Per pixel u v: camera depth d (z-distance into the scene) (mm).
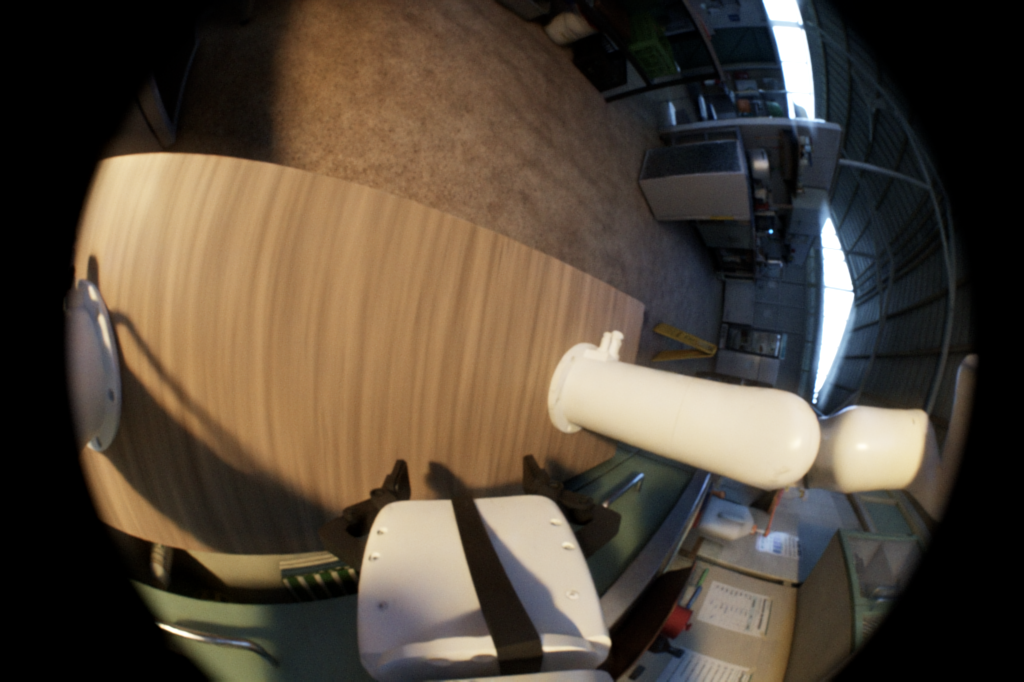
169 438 76
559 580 80
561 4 1049
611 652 177
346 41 460
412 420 225
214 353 109
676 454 250
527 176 1141
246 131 377
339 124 583
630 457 566
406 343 213
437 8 605
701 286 3802
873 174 1365
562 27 956
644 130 1963
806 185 1812
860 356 2705
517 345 298
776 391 194
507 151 1043
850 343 3513
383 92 639
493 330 273
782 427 167
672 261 2611
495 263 262
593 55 1114
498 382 287
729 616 414
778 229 3089
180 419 86
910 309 1069
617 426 296
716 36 1930
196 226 84
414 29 599
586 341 388
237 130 353
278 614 87
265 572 238
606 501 323
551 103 1164
